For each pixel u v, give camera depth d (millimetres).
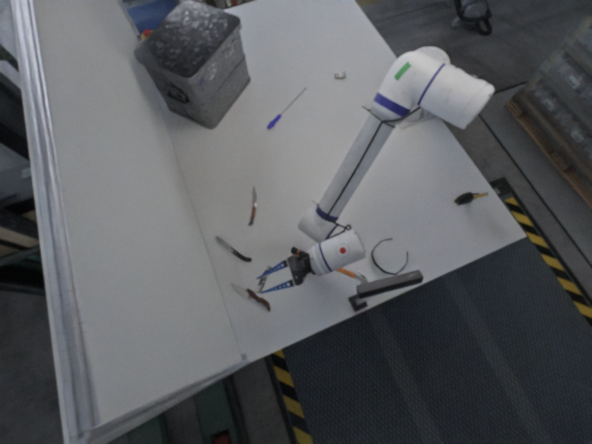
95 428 313
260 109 1601
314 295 1256
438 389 1784
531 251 2066
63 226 397
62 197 413
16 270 1362
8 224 1018
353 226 1360
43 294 1516
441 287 1992
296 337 1200
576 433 1695
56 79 579
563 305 1938
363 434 1712
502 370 1813
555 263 2034
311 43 1764
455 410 1745
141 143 981
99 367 384
